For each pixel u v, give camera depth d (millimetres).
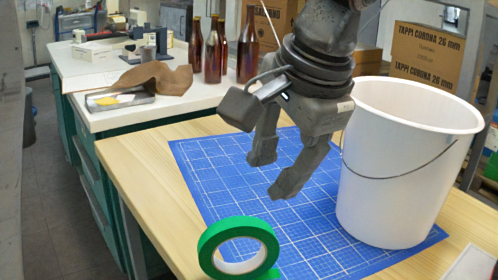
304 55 264
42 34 4601
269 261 513
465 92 750
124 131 1053
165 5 4685
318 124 276
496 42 5213
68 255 1578
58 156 2482
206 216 674
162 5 4837
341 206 655
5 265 73
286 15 1359
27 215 1805
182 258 568
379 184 550
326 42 249
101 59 1586
